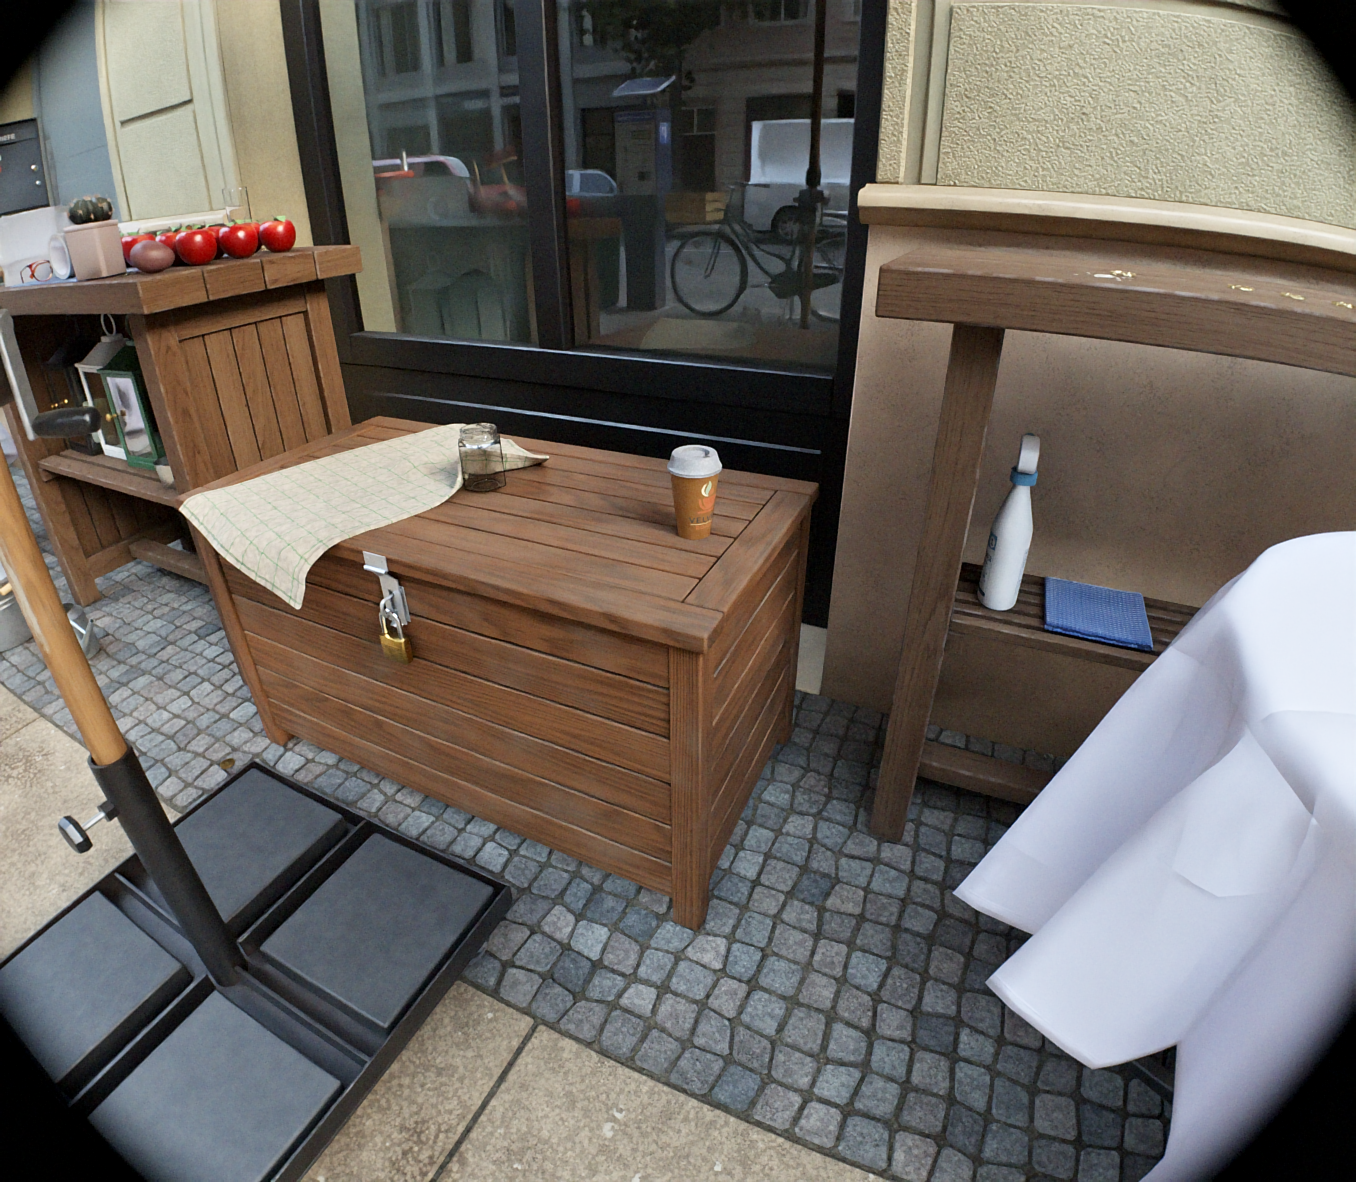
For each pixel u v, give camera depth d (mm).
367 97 2277
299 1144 674
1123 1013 486
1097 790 604
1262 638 459
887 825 1210
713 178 2915
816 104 2626
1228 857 403
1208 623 514
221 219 1700
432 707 1127
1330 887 354
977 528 1277
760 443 1665
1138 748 571
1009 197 1003
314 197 1911
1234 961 446
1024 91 983
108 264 1221
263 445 1518
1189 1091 484
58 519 1815
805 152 2721
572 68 2949
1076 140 982
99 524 1946
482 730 1094
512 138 2993
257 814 1074
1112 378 1078
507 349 1853
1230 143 892
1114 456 1125
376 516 1090
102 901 909
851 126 2610
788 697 1381
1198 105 890
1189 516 1109
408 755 1224
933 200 1044
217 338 1367
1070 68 943
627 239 3192
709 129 2834
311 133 1822
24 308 1325
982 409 862
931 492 934
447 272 2821
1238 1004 446
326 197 1897
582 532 1042
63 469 1667
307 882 982
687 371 1661
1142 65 900
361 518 1083
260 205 1807
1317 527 1023
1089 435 1129
